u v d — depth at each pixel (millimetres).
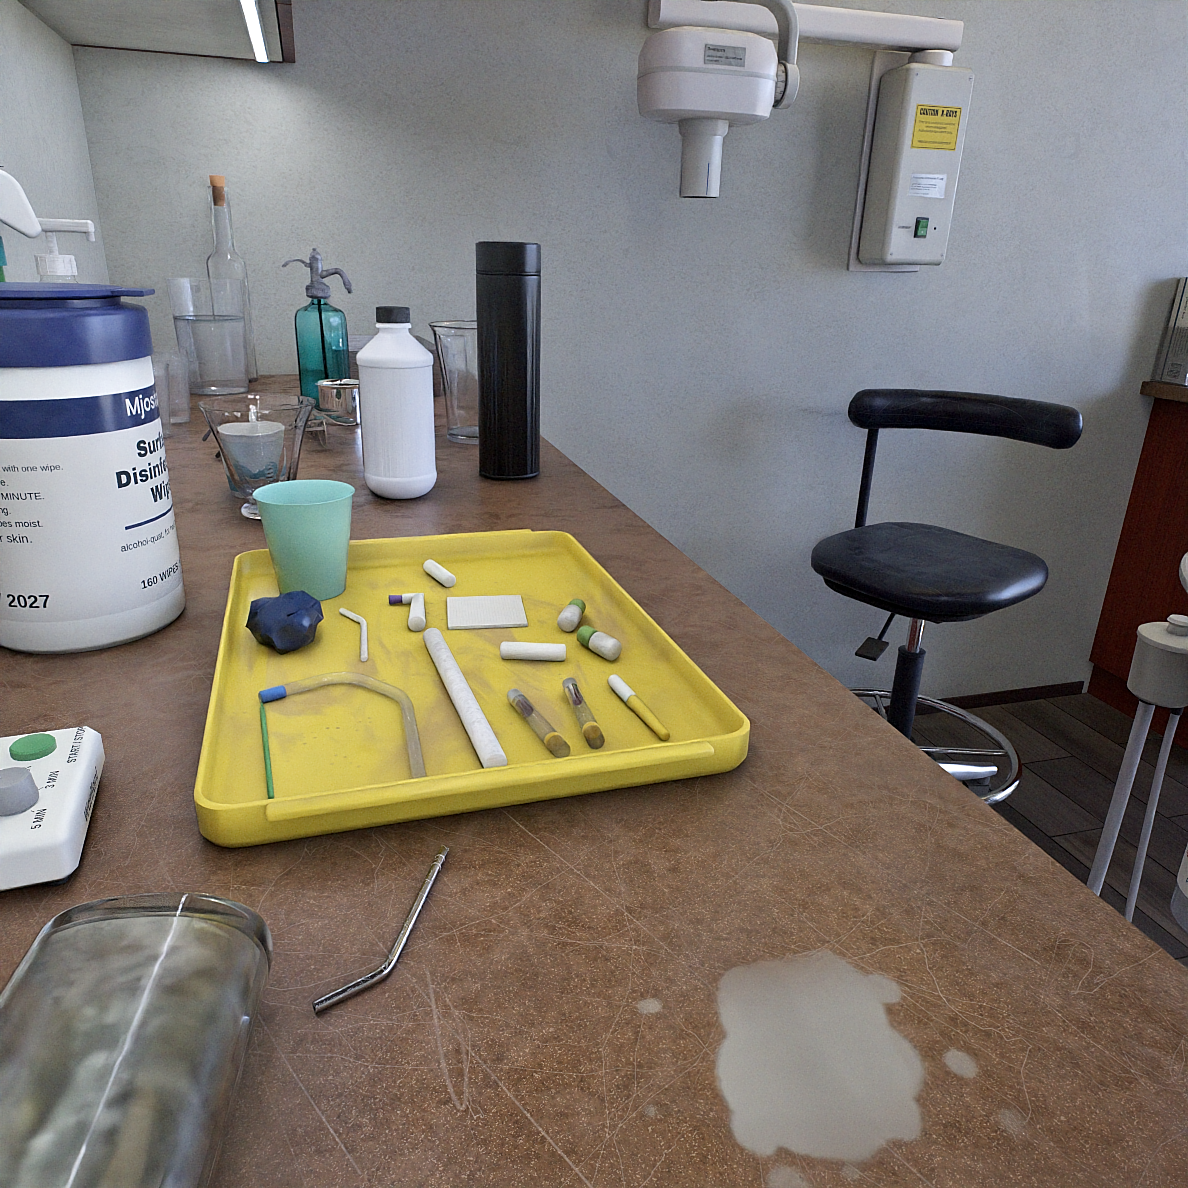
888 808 396
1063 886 350
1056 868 360
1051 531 2273
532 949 311
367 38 1493
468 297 1681
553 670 508
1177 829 1913
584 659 523
